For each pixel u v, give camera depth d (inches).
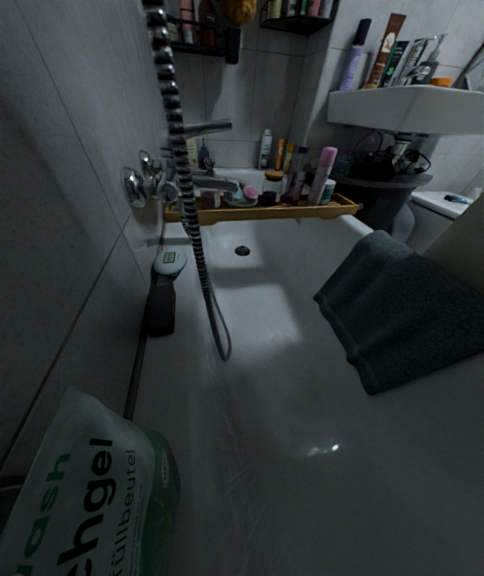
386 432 18.63
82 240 6.84
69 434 3.42
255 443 18.53
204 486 7.15
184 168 6.46
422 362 16.64
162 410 8.72
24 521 2.52
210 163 14.18
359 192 33.90
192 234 8.36
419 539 12.59
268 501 14.07
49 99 5.96
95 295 7.26
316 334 29.57
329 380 24.88
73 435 3.51
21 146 4.81
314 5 25.16
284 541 12.15
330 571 11.57
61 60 6.75
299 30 30.53
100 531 3.35
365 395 21.67
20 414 4.09
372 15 26.53
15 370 4.09
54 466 3.05
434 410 15.96
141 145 16.09
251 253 46.28
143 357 10.49
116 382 8.09
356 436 19.90
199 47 27.40
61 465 3.18
